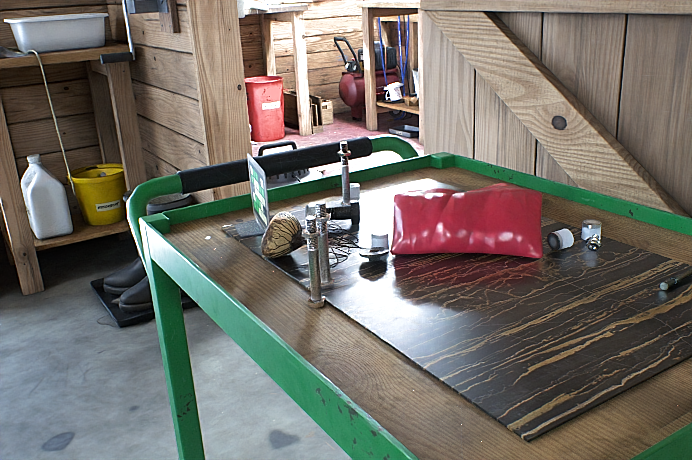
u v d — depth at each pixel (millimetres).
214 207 728
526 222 575
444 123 1067
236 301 494
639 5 717
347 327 481
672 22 714
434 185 785
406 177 830
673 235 611
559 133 852
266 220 644
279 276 570
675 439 328
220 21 2027
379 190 777
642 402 382
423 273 556
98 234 2631
